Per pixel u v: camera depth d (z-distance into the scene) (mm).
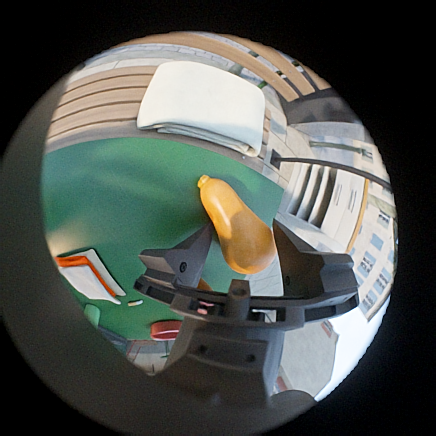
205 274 181
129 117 180
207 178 94
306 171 737
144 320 227
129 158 80
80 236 99
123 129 197
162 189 104
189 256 88
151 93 123
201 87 120
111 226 107
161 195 107
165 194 107
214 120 184
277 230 84
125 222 110
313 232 762
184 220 126
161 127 215
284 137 626
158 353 2156
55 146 112
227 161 102
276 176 852
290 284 59
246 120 175
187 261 86
